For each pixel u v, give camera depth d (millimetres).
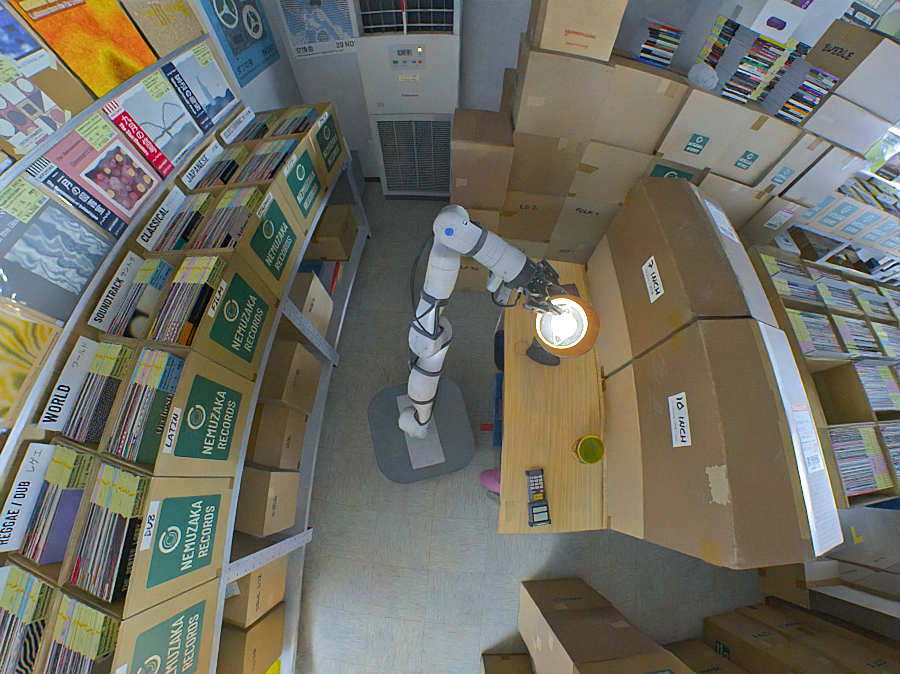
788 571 1016
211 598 604
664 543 512
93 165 568
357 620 1154
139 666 358
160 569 468
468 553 1337
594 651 642
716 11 864
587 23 691
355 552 1316
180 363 678
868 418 587
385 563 1300
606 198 1379
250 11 1005
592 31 711
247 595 848
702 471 459
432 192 2260
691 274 585
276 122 1133
